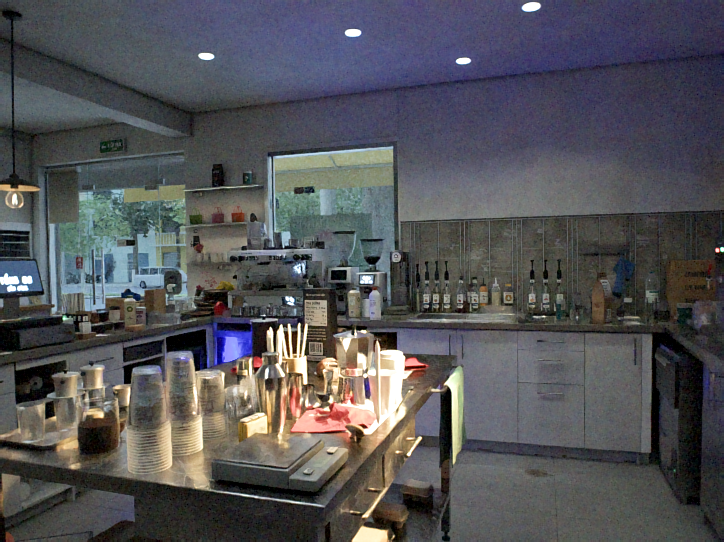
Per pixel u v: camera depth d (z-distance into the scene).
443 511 2.385
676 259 4.010
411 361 2.313
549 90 4.244
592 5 3.106
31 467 1.237
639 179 4.064
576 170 4.202
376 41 3.616
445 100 4.501
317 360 2.459
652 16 3.246
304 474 1.085
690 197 3.959
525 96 4.302
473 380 3.710
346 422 1.471
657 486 3.086
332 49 3.743
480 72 4.252
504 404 3.650
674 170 3.987
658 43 3.667
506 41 3.637
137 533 1.252
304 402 1.671
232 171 5.166
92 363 1.575
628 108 4.070
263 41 3.579
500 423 3.662
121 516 2.833
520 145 4.327
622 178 4.101
